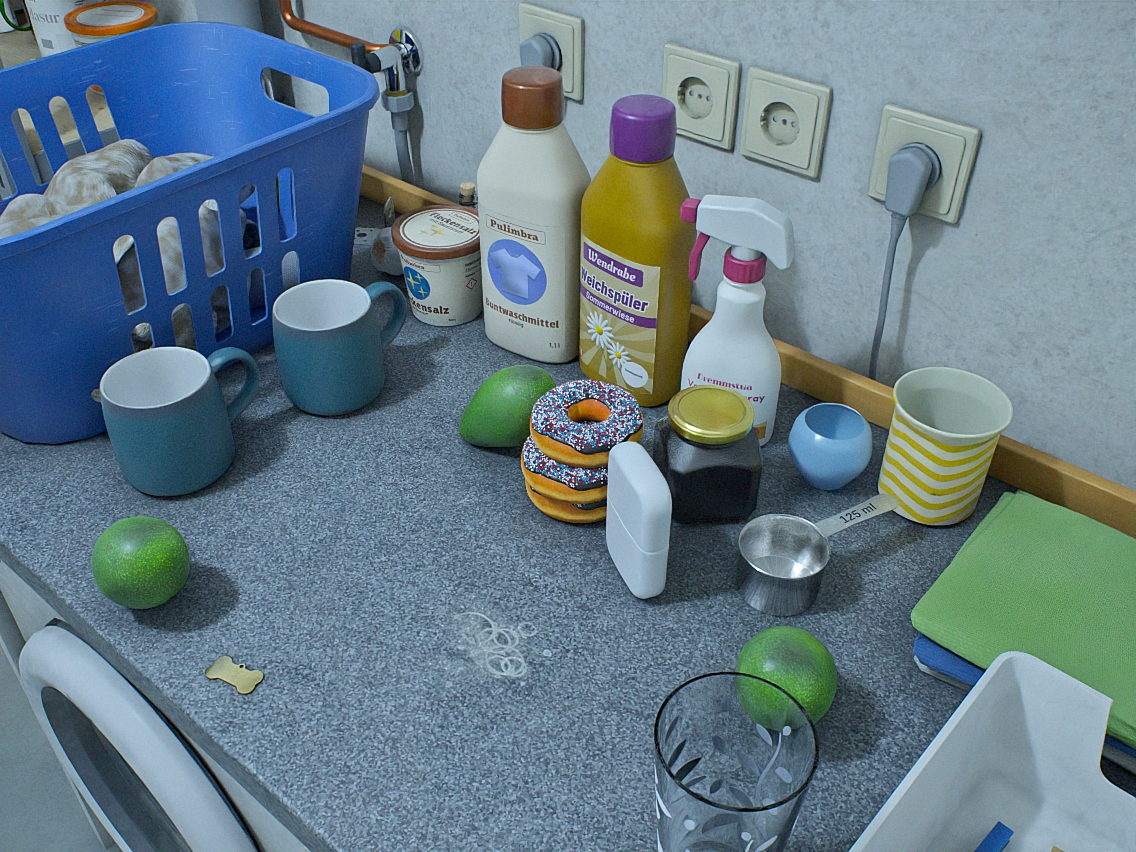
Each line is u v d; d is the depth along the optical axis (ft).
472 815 2.157
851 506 2.877
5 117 3.407
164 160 3.428
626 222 2.874
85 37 4.516
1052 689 2.068
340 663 2.456
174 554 2.434
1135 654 2.301
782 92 3.014
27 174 3.506
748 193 3.295
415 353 3.431
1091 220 2.656
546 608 2.589
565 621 2.557
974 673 2.348
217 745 2.300
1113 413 2.861
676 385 3.211
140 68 3.699
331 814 2.158
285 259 3.549
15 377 2.830
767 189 3.242
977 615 2.389
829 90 2.934
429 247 3.358
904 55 2.765
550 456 2.708
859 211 3.071
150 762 3.244
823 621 2.560
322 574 2.674
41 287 2.672
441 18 3.801
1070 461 3.013
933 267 3.003
